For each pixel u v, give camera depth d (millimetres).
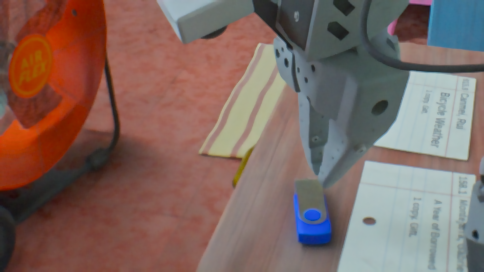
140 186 1972
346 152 355
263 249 391
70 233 1754
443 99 563
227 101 2437
